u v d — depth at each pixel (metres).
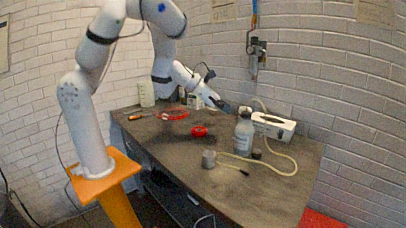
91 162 0.370
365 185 0.477
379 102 0.388
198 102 1.072
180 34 0.420
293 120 0.731
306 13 0.513
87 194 0.323
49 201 0.801
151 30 0.450
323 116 0.609
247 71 0.848
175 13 0.364
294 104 0.706
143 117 0.958
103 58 0.334
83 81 0.308
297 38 0.592
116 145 1.228
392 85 0.321
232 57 0.890
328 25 0.464
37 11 0.457
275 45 0.683
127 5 0.323
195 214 1.039
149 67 1.261
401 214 0.269
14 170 0.551
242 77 0.884
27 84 0.581
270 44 0.700
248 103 0.906
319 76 0.576
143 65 1.216
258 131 0.741
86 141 0.348
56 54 0.692
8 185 0.490
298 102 0.687
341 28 0.426
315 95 0.615
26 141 0.637
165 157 0.569
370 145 0.449
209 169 0.508
